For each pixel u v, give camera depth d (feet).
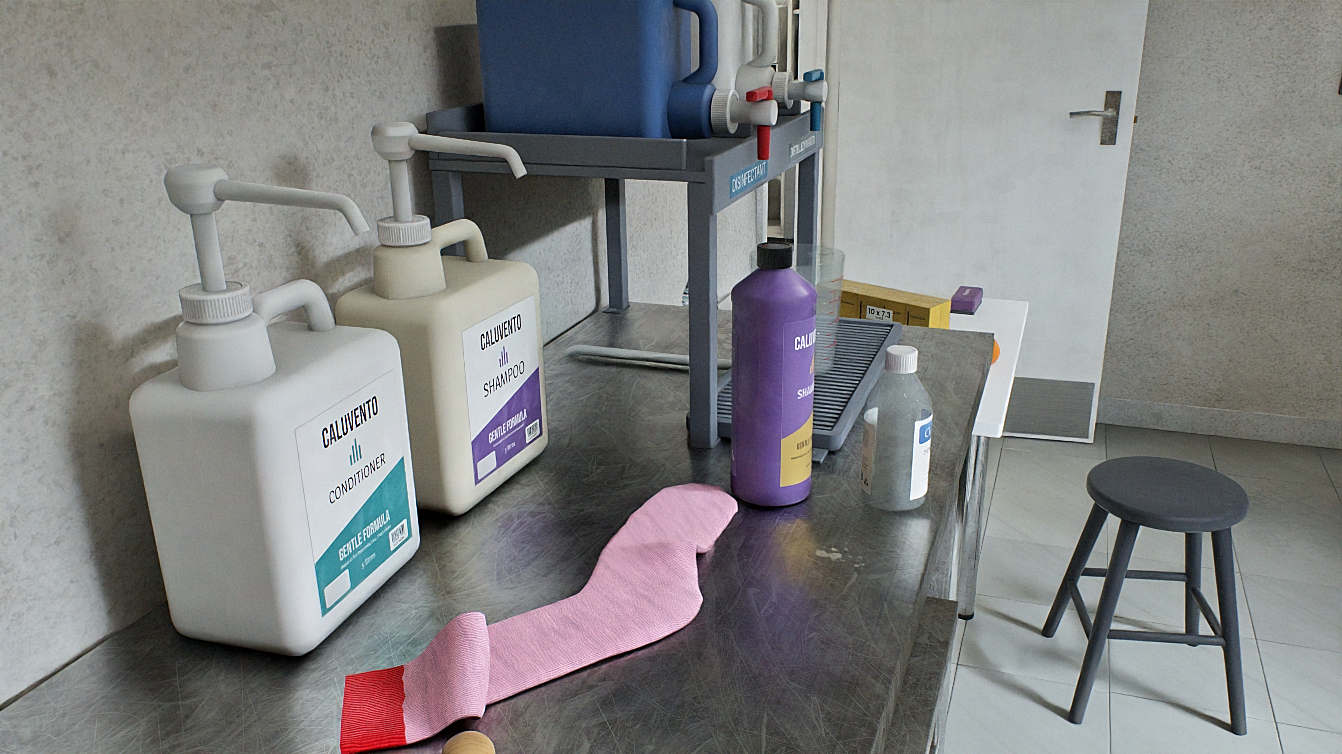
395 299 3.294
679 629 2.871
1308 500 10.056
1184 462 7.344
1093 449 11.203
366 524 2.923
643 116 3.850
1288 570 8.886
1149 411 11.632
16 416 2.599
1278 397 11.187
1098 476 7.160
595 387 4.597
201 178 2.449
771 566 3.173
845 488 3.652
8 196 2.520
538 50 3.898
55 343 2.680
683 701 2.584
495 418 3.545
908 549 3.256
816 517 3.458
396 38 3.862
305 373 2.677
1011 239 10.804
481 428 3.471
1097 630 6.966
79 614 2.832
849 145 10.897
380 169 3.854
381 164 3.856
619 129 3.893
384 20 3.785
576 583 3.099
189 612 2.771
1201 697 7.342
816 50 10.834
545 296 5.186
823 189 11.271
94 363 2.794
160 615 2.972
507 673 2.655
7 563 2.618
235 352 2.560
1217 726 7.054
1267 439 11.321
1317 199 10.481
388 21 3.808
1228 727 7.043
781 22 18.502
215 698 2.621
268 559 2.633
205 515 2.643
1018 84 10.309
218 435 2.546
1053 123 10.346
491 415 3.519
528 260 4.984
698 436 3.971
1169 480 7.109
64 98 2.632
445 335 3.249
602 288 5.816
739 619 2.912
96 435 2.824
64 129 2.640
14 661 2.665
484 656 2.583
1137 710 7.219
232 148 3.170
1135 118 10.190
